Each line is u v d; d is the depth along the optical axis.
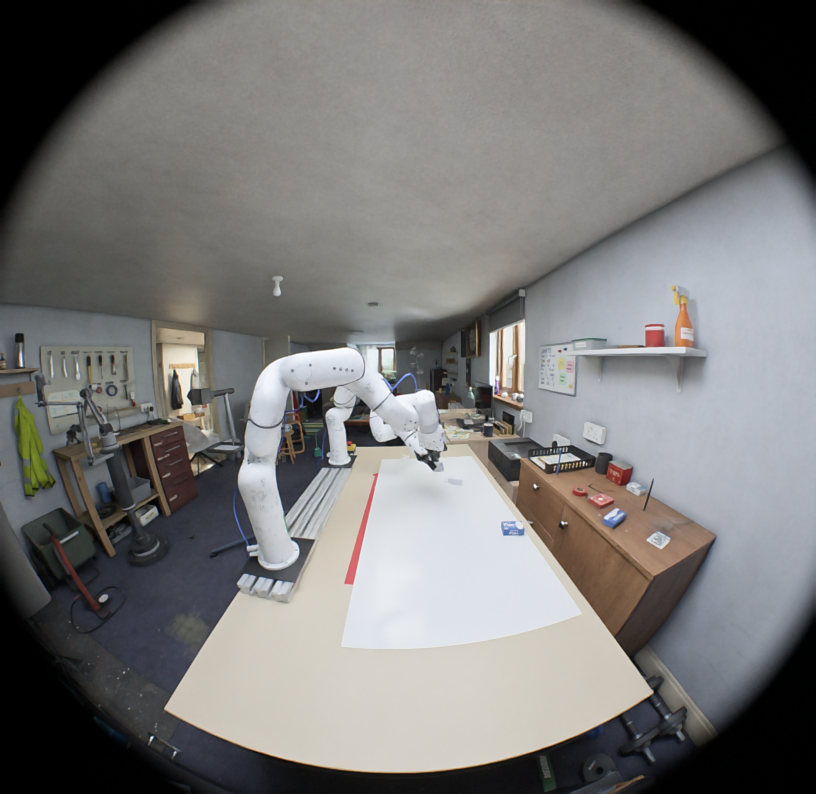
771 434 0.259
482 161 0.556
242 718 0.145
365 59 0.218
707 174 0.268
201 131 0.278
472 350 3.481
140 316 1.522
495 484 1.077
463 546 0.678
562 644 0.309
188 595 0.839
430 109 0.369
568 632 0.334
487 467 1.903
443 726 0.188
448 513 0.866
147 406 1.701
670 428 0.657
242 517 1.751
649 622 0.433
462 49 0.195
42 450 0.544
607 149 0.379
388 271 1.570
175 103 0.165
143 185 0.340
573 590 0.444
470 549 0.662
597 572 0.590
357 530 0.765
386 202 0.797
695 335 0.526
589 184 0.555
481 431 1.893
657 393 0.724
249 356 3.750
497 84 0.274
